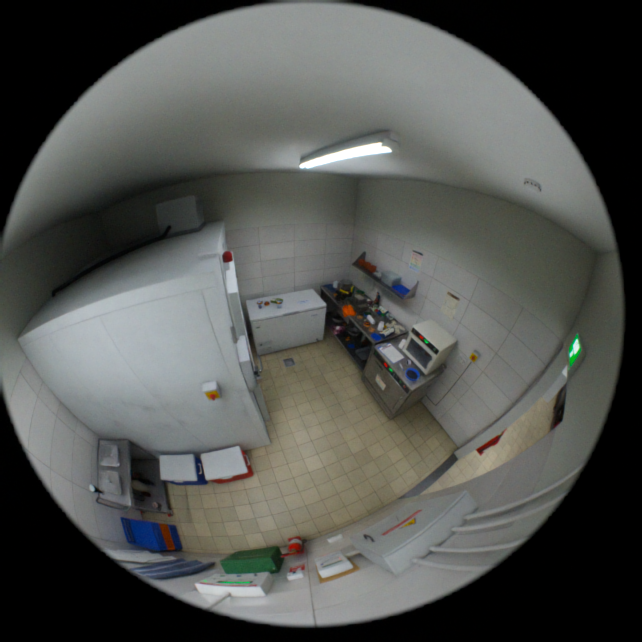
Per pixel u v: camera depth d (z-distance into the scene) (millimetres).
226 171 1894
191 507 1173
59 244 733
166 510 928
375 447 2057
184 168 1205
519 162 264
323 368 3227
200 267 835
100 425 915
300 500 1498
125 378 850
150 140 414
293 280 3620
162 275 776
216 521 1108
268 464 1869
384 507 1320
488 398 1465
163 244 1410
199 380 1100
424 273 2243
